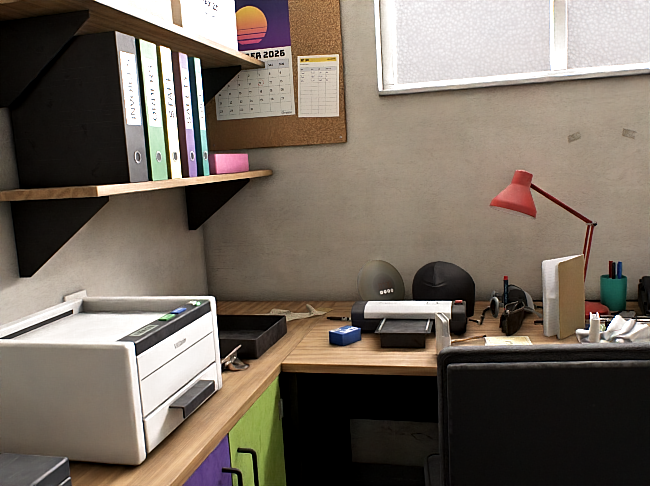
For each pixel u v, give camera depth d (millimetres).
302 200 2228
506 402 1074
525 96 1999
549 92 1980
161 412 1136
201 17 1713
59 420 1088
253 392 1397
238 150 2259
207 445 1153
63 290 1543
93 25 1400
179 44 1674
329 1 2091
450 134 2072
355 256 2211
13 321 1254
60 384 1076
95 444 1077
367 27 2086
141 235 1909
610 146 1960
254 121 2215
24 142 1360
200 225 2208
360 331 1739
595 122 1961
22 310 1402
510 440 1089
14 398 1105
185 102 1565
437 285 1898
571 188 2006
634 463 1073
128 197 1843
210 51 1804
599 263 2019
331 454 1985
